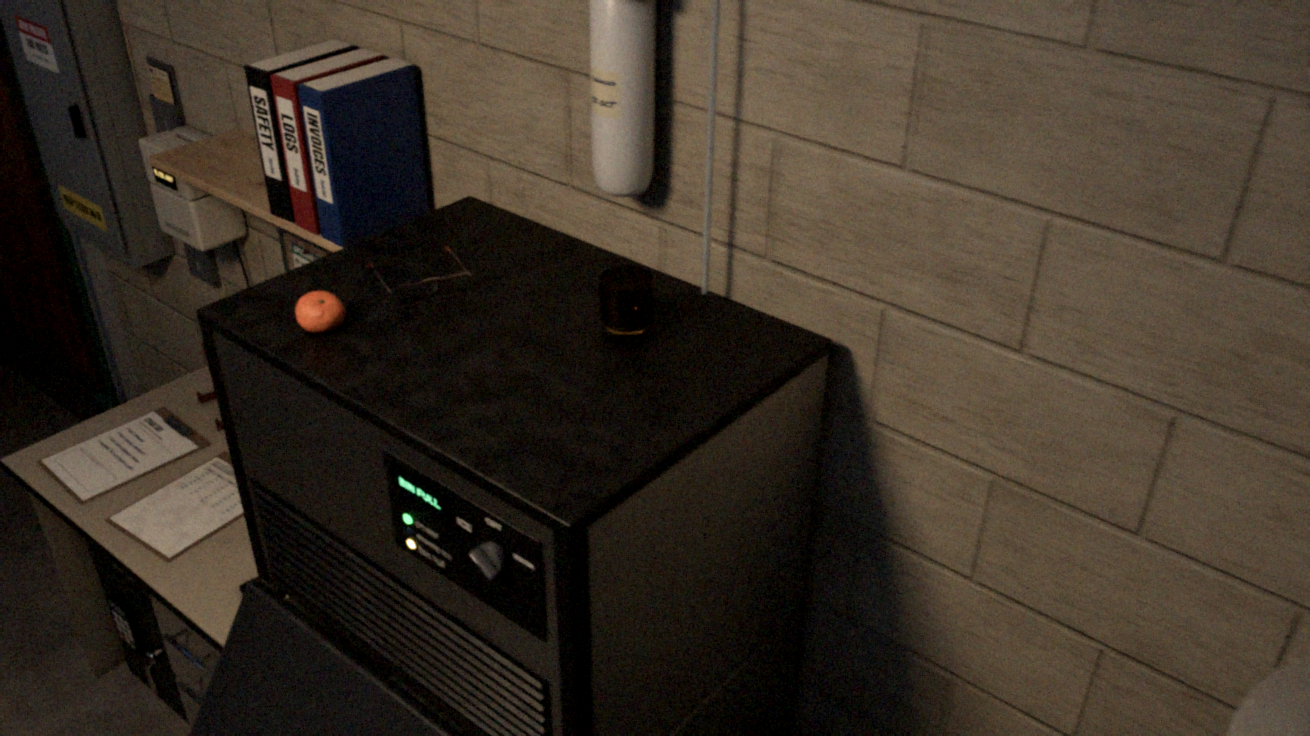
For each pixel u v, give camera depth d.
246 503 1.925
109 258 3.367
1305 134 1.206
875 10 1.463
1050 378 1.522
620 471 1.418
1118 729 1.693
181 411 2.926
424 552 1.588
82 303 3.452
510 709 1.613
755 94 1.637
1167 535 1.507
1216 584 1.491
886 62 1.483
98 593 3.064
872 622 1.935
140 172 2.906
